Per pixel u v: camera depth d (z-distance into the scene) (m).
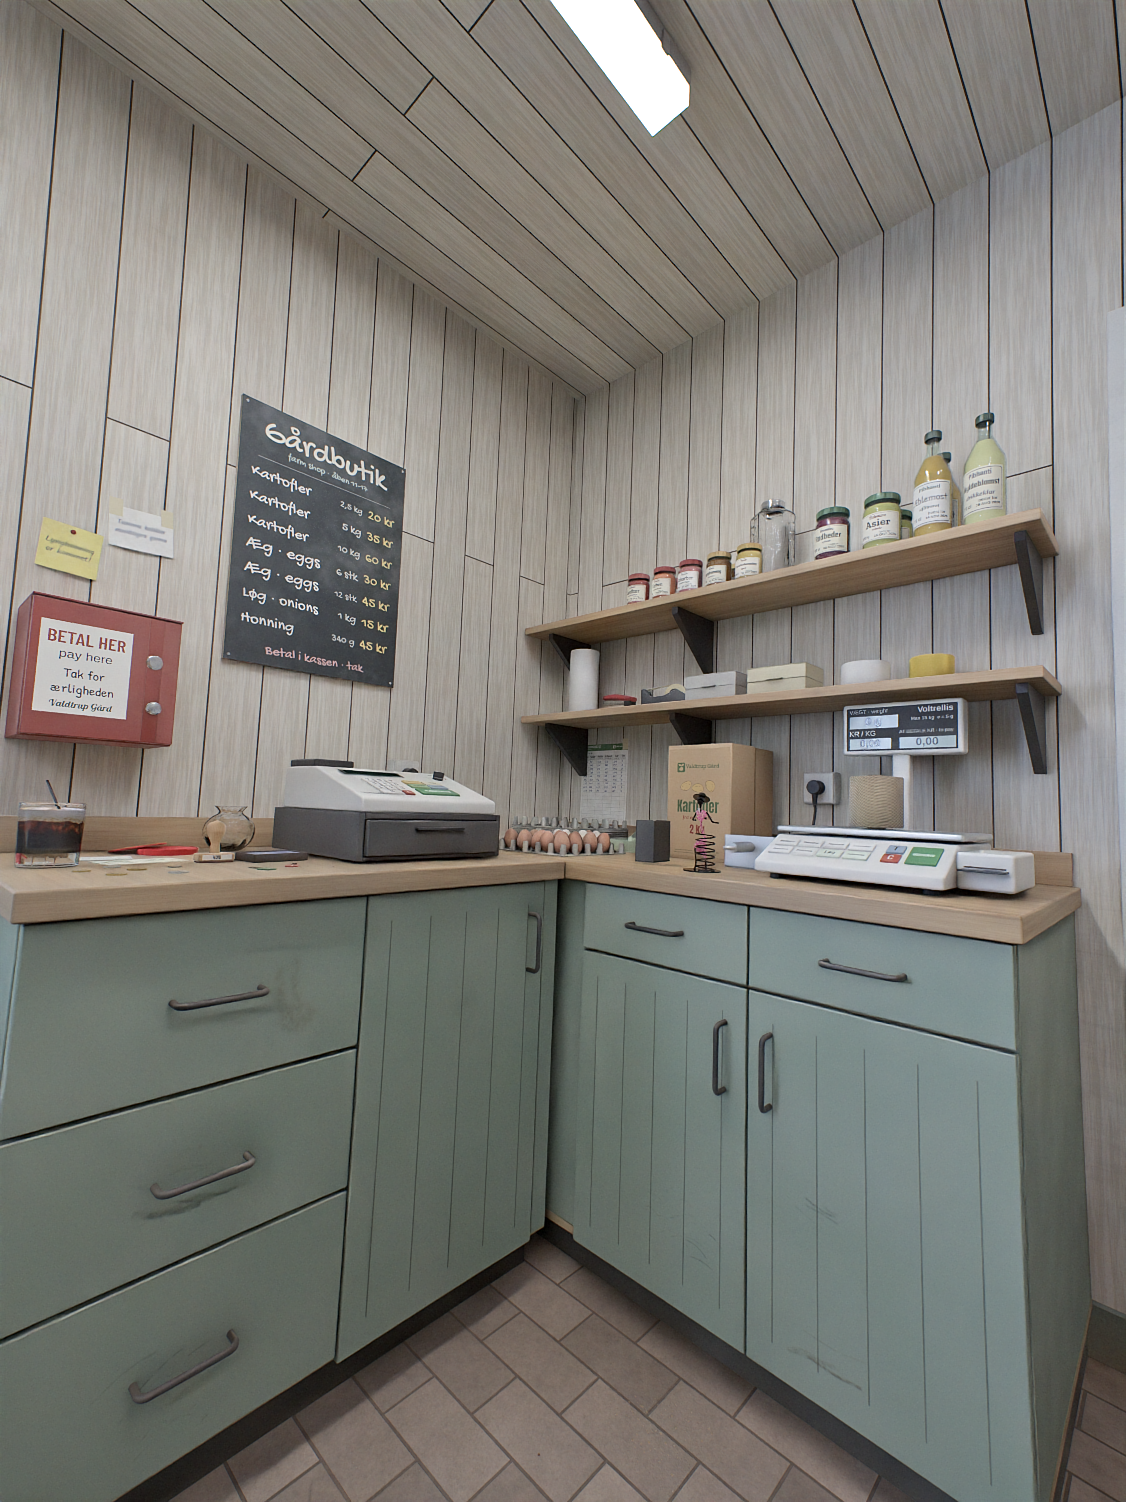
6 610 1.300
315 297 1.785
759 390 2.005
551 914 1.496
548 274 1.962
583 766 2.335
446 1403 1.145
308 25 1.373
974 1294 0.932
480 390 2.196
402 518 1.942
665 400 2.254
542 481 2.398
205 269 1.587
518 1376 1.202
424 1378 1.192
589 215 1.766
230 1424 1.001
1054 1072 1.124
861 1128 1.048
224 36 1.401
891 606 1.684
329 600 1.767
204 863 1.191
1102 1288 1.310
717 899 1.239
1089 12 1.314
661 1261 1.272
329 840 1.340
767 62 1.404
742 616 1.976
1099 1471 1.087
